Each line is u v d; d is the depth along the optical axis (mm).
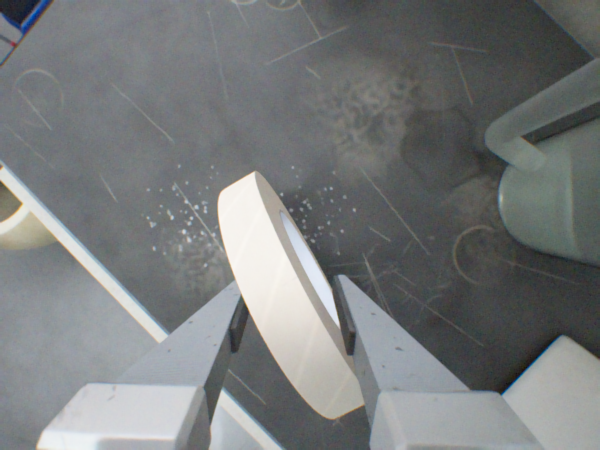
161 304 209
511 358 192
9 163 213
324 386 76
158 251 207
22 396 1115
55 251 1076
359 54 190
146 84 202
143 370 53
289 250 86
